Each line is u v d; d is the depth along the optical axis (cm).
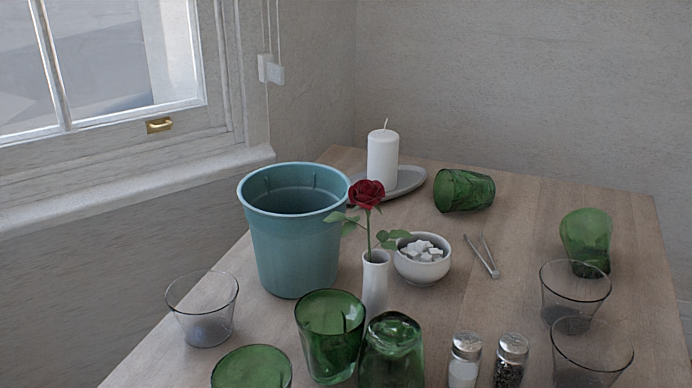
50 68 95.5
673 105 145.5
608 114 152.2
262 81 114.2
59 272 108.4
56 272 108.1
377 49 166.4
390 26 162.0
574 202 109.9
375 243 96.6
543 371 71.5
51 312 110.7
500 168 170.0
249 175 83.8
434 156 175.8
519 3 147.3
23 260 103.4
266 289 84.7
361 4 162.0
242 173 116.0
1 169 96.7
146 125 108.5
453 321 79.6
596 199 111.0
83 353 118.7
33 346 111.3
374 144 106.4
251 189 84.2
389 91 171.2
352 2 159.0
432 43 160.0
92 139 103.8
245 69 113.2
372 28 164.1
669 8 136.0
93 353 120.1
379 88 171.8
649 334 77.5
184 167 112.6
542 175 166.5
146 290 121.6
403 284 86.8
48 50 94.1
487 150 168.9
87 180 104.5
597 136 155.8
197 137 114.4
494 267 89.8
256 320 79.3
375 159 107.7
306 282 81.6
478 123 166.0
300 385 69.1
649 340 76.5
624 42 142.8
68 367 117.9
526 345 64.6
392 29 162.2
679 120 146.6
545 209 107.4
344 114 169.3
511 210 106.9
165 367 71.4
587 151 158.7
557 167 163.8
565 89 153.1
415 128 173.7
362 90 174.1
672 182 154.4
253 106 118.1
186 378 69.9
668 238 161.8
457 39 157.1
